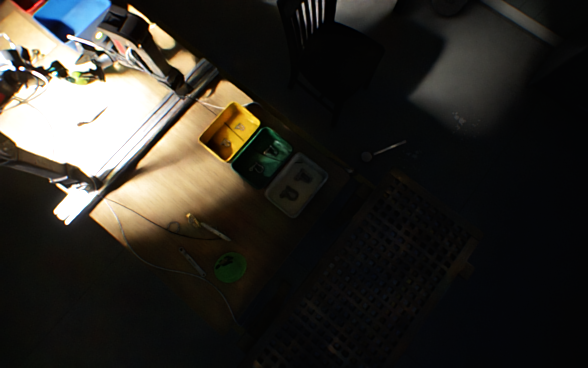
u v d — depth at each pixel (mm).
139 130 1205
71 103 1267
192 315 1899
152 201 1182
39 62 1307
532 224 1996
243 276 1123
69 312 1908
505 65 2229
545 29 2197
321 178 1190
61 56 1312
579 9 1968
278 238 1150
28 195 2061
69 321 1898
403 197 1317
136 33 845
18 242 1998
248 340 1226
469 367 1829
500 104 2168
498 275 1934
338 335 1208
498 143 2109
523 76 2210
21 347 1870
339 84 1728
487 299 1905
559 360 1833
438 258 1286
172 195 1186
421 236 1282
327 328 1213
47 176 969
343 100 1705
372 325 1214
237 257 1124
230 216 1168
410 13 2323
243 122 1240
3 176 2089
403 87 2200
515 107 2162
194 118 1250
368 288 1242
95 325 1892
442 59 2242
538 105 2164
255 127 1236
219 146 1220
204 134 1176
